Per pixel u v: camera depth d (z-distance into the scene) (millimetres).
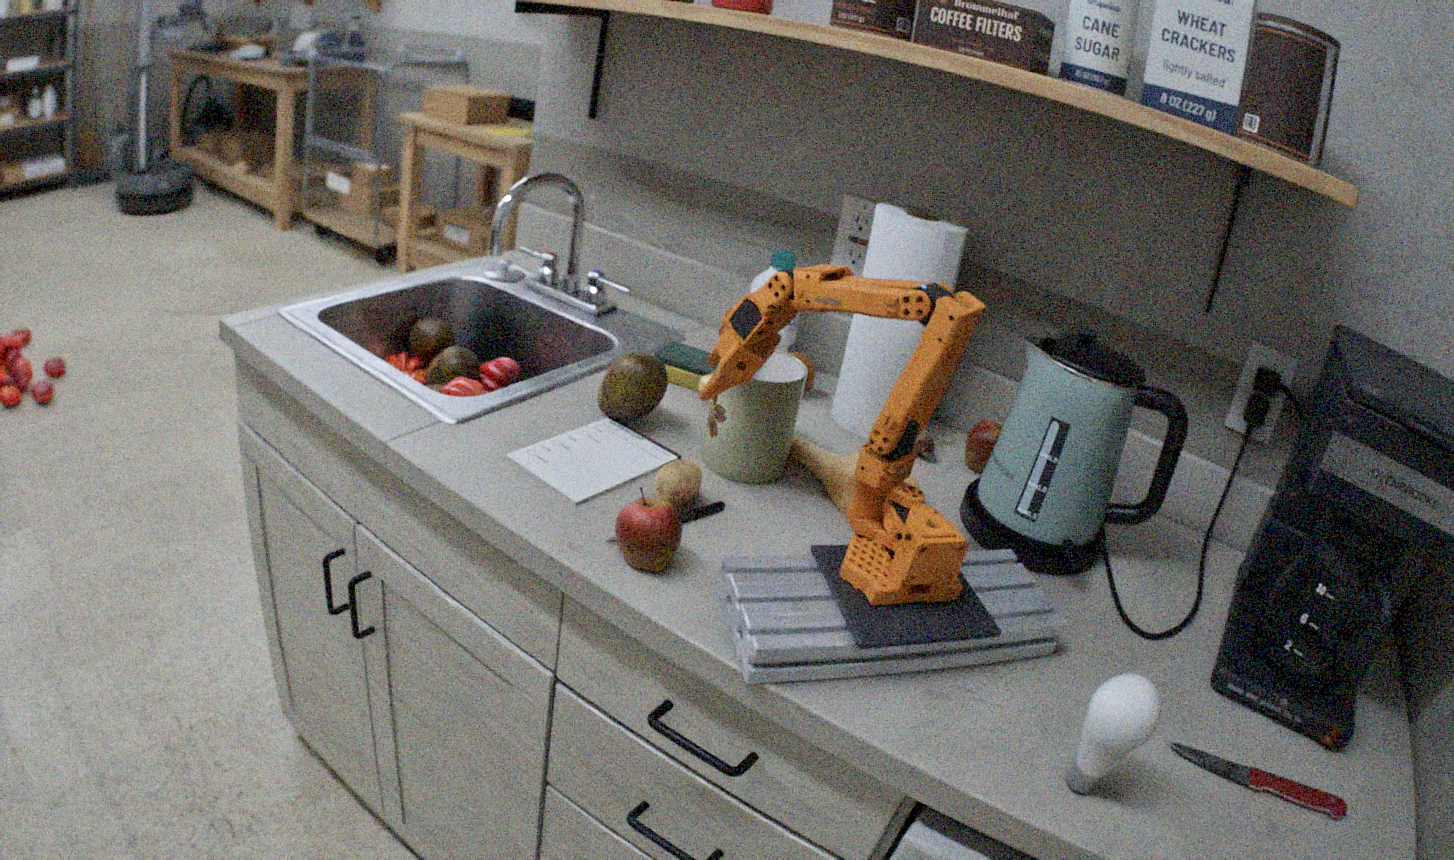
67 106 4974
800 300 730
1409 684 614
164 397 2647
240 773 1390
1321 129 611
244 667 1655
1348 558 561
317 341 1116
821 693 642
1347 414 523
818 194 1200
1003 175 1022
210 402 2673
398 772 1189
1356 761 527
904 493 709
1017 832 524
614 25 1349
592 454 939
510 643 890
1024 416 834
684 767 770
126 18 5091
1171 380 933
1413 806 451
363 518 1026
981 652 678
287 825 1308
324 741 1369
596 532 815
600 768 848
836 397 1104
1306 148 618
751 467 925
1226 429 894
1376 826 444
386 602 1046
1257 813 494
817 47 1141
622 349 1221
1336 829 455
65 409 2448
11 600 1611
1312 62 586
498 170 4201
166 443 2396
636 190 1403
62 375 2647
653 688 761
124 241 4040
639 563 757
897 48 841
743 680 661
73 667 1498
